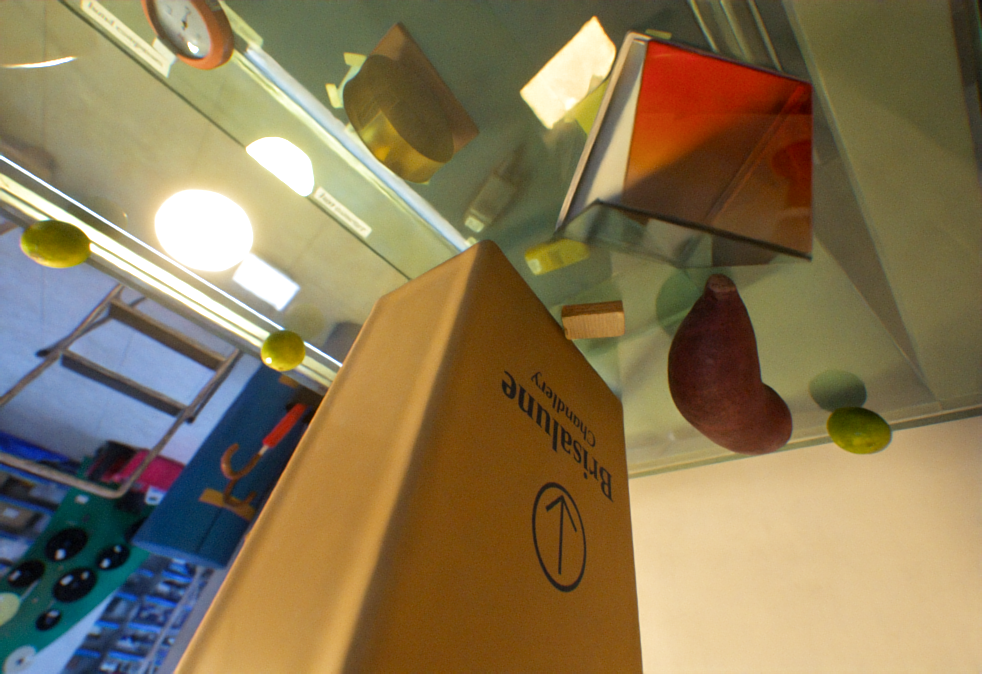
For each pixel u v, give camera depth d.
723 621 0.417
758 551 0.430
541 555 0.216
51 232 0.332
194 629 1.564
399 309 0.308
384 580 0.140
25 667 3.156
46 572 3.658
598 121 0.215
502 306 0.271
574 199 0.257
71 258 0.345
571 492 0.266
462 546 0.172
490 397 0.225
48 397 3.335
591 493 0.290
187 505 1.492
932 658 0.312
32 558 3.633
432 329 0.248
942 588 0.328
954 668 0.302
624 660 0.252
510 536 0.200
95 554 3.913
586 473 0.294
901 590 0.343
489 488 0.199
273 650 0.151
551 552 0.225
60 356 1.357
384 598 0.137
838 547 0.387
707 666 0.405
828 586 0.376
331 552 0.167
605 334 0.325
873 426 0.331
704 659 0.410
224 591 0.198
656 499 0.544
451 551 0.166
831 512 0.406
